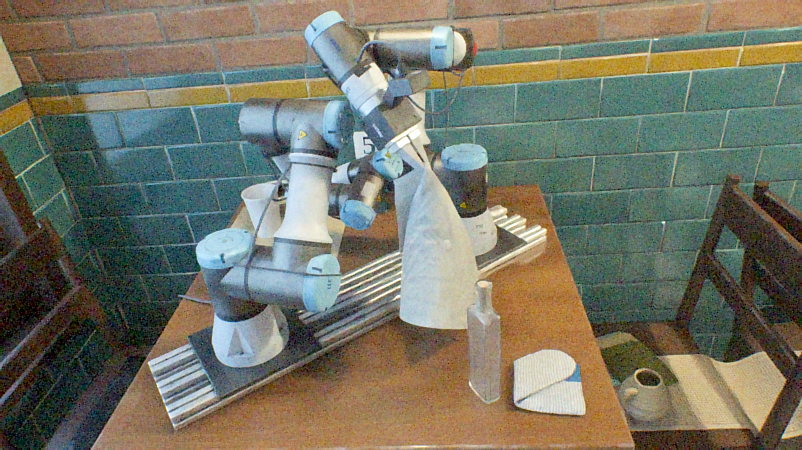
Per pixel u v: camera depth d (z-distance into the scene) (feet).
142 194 5.072
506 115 4.532
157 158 4.879
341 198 3.358
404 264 2.922
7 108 4.444
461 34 3.354
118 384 4.493
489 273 3.758
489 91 4.439
